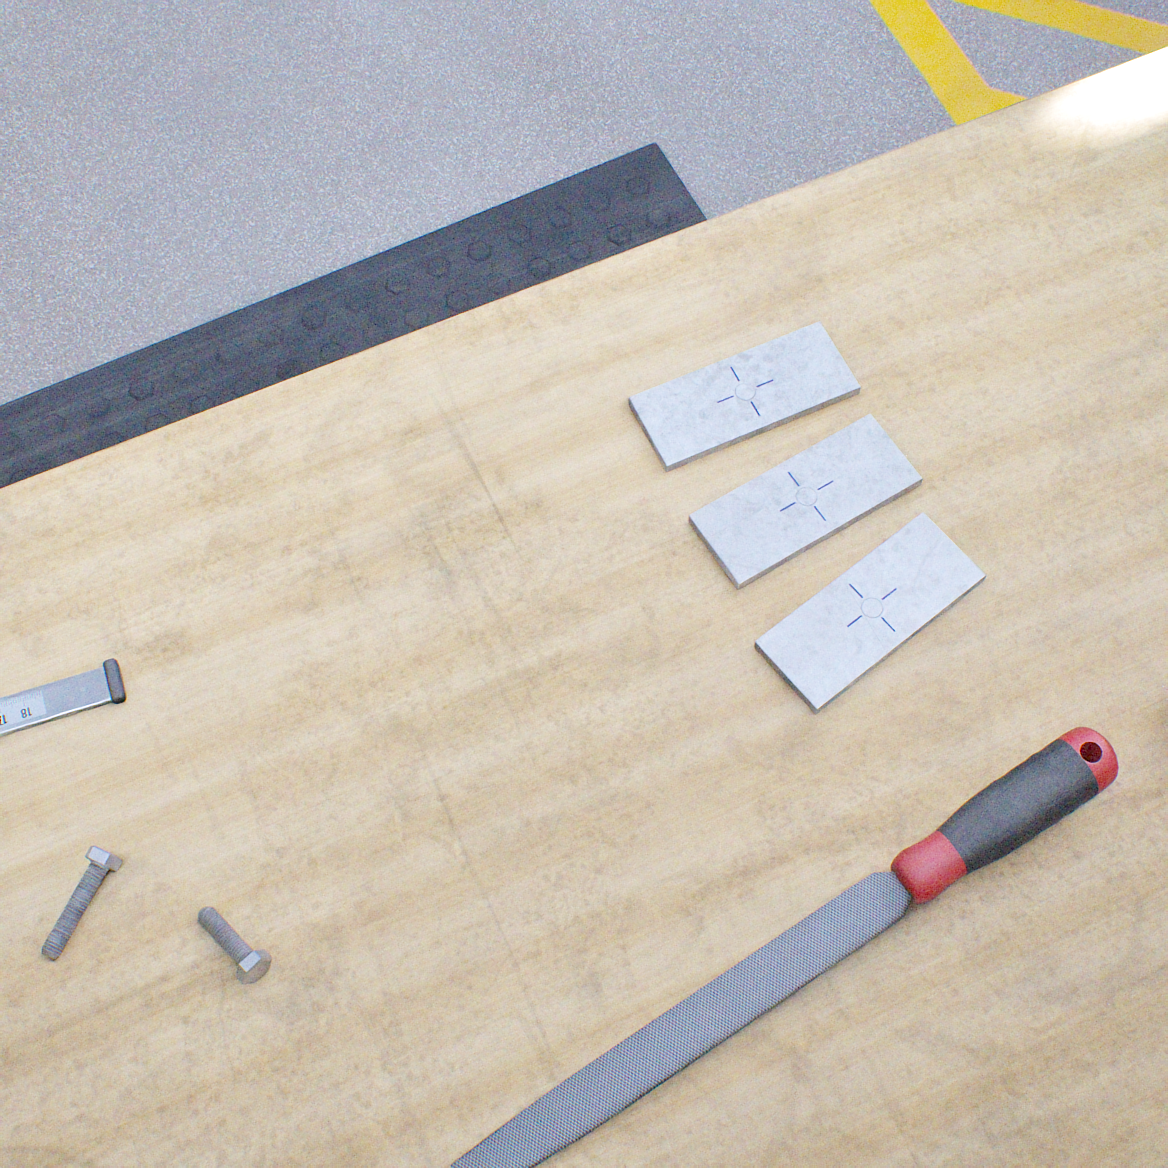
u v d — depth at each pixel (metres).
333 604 0.748
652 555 0.760
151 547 0.760
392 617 0.746
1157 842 0.705
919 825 0.707
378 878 0.695
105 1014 0.671
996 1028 0.671
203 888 0.693
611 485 0.775
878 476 0.772
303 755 0.718
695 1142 0.652
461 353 0.805
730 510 0.763
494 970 0.679
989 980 0.679
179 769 0.715
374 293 1.897
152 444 0.783
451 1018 0.671
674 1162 0.648
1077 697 0.732
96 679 0.728
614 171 1.973
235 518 0.766
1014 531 0.767
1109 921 0.690
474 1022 0.670
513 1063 0.664
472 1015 0.672
